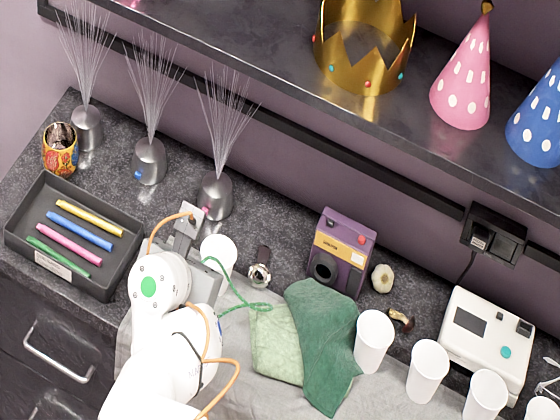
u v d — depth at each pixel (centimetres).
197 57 197.1
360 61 149.5
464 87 146.8
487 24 142.2
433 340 183.2
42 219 197.8
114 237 195.5
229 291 188.7
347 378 173.9
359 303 188.0
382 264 189.1
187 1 166.1
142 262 136.3
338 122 186.3
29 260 191.8
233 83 183.2
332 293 181.1
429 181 181.7
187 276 144.7
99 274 189.8
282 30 162.3
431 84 155.7
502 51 158.4
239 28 162.2
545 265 175.1
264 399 174.0
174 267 138.7
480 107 148.2
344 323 175.0
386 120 150.0
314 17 164.8
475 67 145.1
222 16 163.9
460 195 179.4
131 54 204.9
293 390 175.5
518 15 153.2
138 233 191.5
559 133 142.8
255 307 176.8
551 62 154.3
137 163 203.5
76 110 209.7
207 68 197.3
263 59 157.6
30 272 190.0
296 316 178.4
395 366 179.2
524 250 176.1
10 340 209.5
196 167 208.6
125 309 185.5
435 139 147.9
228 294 188.2
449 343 174.6
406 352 181.3
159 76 192.0
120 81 213.1
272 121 193.6
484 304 180.1
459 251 186.7
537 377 178.5
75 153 200.8
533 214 141.7
